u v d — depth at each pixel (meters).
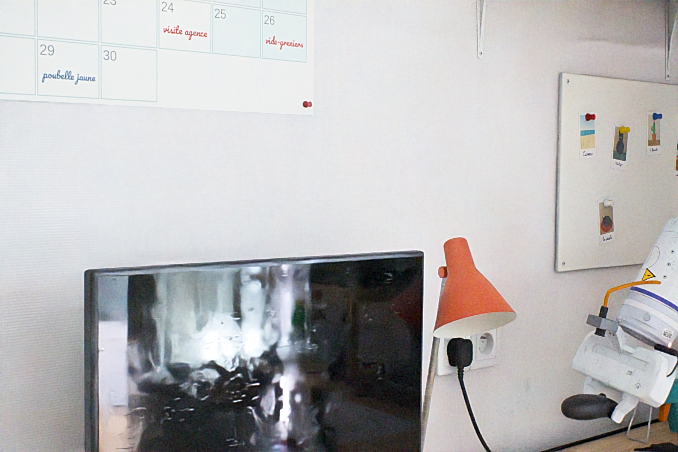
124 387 1.172
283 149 1.502
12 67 1.219
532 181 1.893
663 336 1.663
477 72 1.777
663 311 1.660
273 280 1.294
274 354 1.301
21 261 1.243
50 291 1.270
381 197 1.639
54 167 1.265
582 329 2.022
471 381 1.808
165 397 1.206
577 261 1.982
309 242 1.544
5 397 1.238
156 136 1.359
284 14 1.486
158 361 1.198
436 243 1.730
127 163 1.332
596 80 1.993
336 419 1.370
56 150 1.266
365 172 1.613
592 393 1.736
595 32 2.000
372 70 1.612
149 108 1.350
